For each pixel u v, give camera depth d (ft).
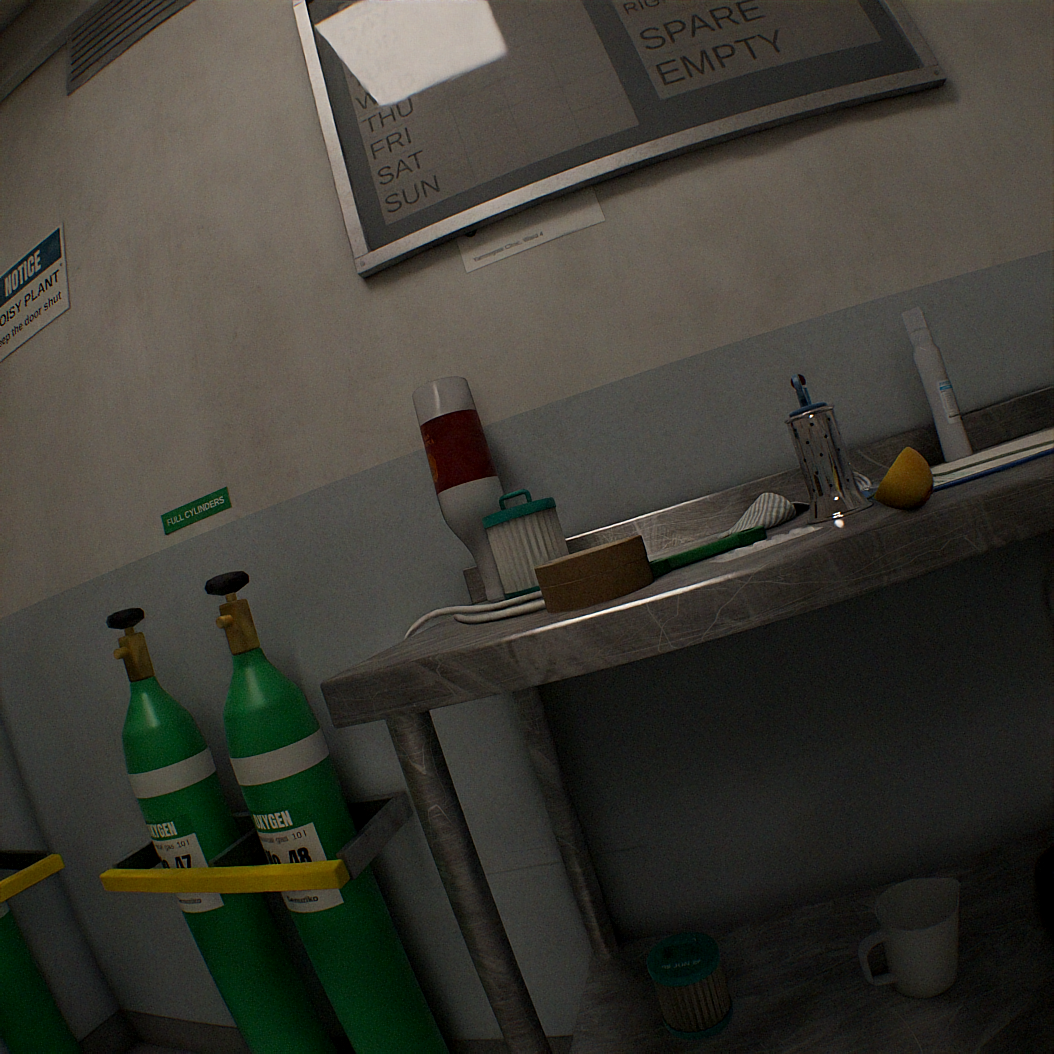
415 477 2.969
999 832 2.360
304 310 3.089
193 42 3.271
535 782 2.883
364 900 2.678
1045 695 2.308
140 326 3.368
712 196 2.599
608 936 2.630
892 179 2.397
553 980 2.898
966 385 2.369
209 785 2.951
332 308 3.050
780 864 2.619
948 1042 1.461
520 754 2.895
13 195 3.713
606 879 2.816
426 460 2.954
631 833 2.782
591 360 2.758
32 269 3.619
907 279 2.411
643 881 2.774
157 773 2.778
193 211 3.261
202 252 3.246
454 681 1.491
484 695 1.476
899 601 2.475
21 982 2.778
